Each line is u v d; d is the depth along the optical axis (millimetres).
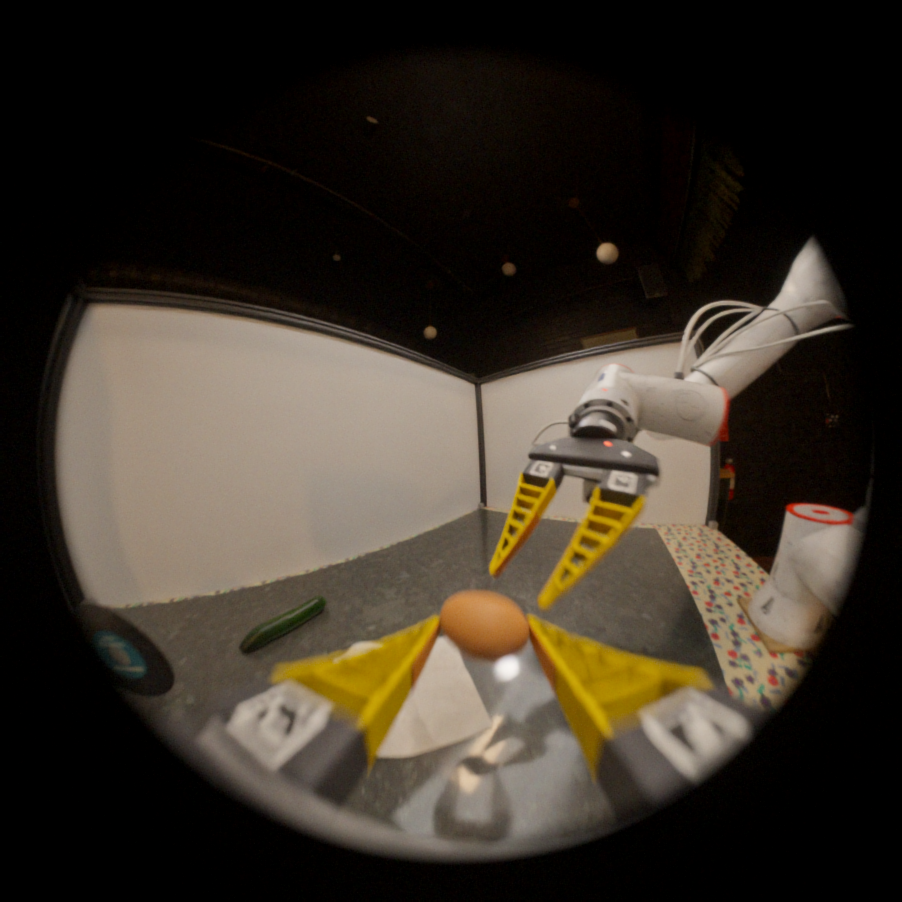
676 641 116
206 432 254
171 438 183
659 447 528
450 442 932
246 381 327
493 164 590
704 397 112
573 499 779
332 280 1695
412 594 375
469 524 829
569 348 1756
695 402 120
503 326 2271
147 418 132
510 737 79
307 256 1231
